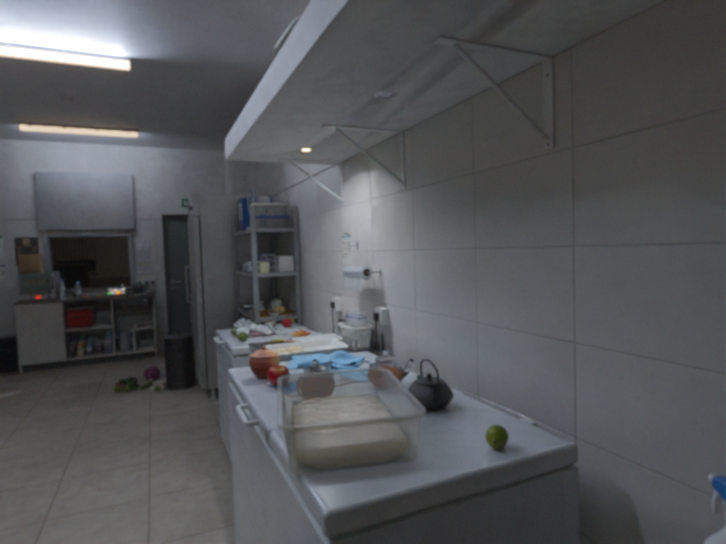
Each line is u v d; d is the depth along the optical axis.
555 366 1.433
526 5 1.081
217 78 4.293
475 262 1.766
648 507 1.179
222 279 4.508
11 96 4.586
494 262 1.666
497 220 1.640
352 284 2.870
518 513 1.130
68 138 6.257
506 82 1.566
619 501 1.254
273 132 2.154
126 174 6.742
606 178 1.242
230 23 3.275
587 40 1.274
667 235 1.102
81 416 4.215
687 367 1.076
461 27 1.180
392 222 2.355
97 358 6.294
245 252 4.591
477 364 1.784
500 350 1.660
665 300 1.114
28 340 5.905
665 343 1.119
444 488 1.038
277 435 1.328
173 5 3.015
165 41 3.517
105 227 6.651
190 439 3.608
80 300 6.124
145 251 6.938
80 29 3.290
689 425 1.078
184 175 7.124
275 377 1.774
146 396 4.753
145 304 6.943
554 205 1.406
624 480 1.237
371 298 2.628
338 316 3.117
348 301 2.943
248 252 4.602
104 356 6.327
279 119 1.945
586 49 1.278
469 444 1.224
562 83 1.357
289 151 2.573
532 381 1.525
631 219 1.183
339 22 1.133
